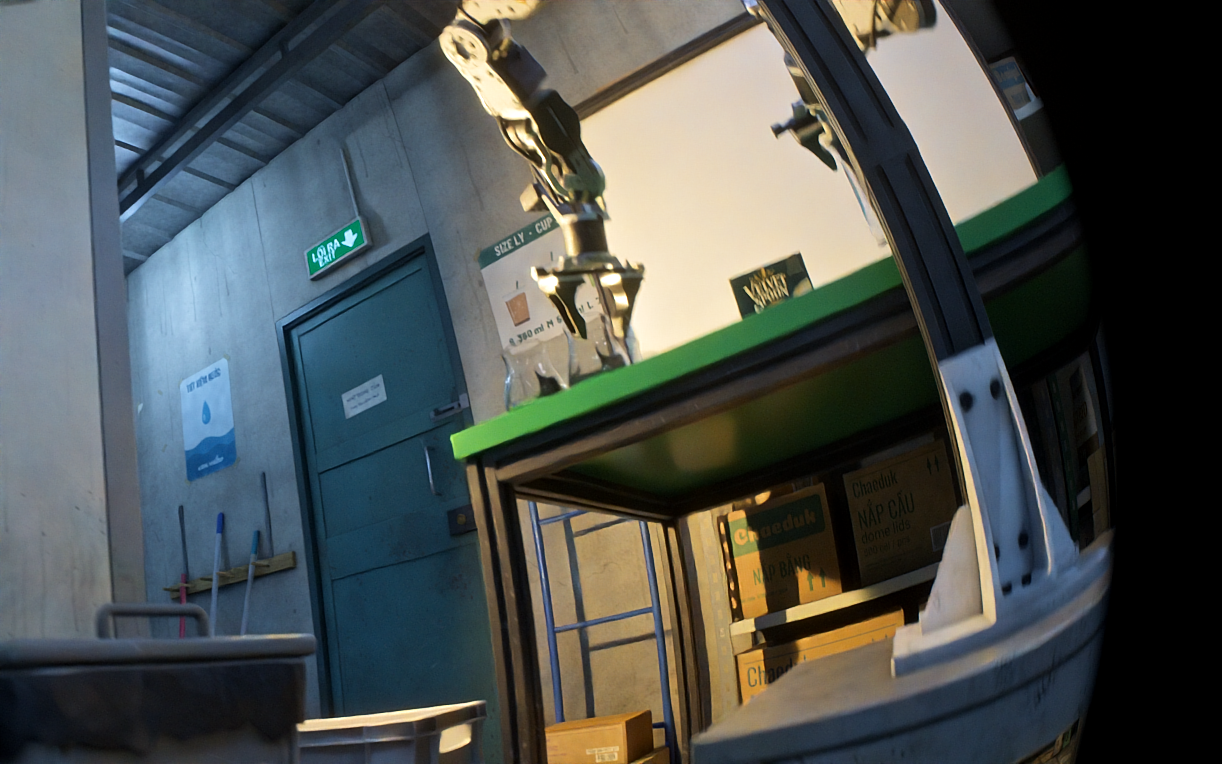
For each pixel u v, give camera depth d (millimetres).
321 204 3177
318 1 2499
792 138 1093
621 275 830
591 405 800
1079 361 630
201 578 3451
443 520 2599
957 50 621
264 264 3454
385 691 2725
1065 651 115
